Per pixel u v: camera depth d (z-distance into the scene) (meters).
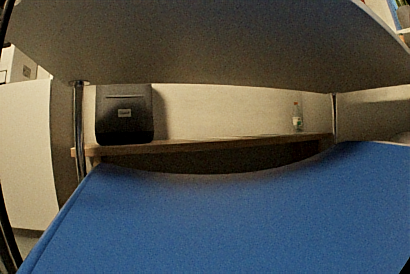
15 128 0.679
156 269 0.072
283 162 1.624
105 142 0.948
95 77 0.668
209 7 0.295
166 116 1.327
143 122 1.005
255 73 0.742
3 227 0.076
